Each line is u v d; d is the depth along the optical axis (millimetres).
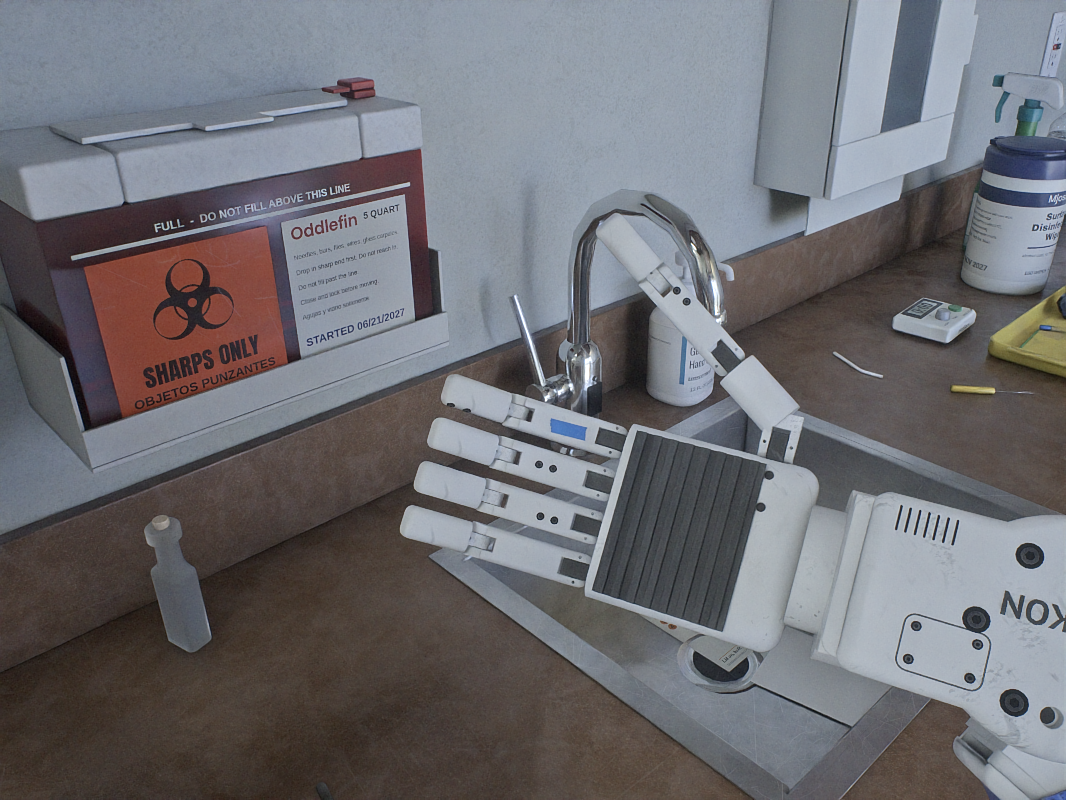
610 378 1020
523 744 585
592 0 835
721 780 558
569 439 405
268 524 763
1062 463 879
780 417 387
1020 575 310
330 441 779
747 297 1160
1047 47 1576
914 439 923
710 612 372
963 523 318
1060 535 309
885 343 1135
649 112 939
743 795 548
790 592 373
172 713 612
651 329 976
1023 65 1542
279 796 552
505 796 550
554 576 399
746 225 1131
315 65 672
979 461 884
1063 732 298
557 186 884
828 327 1182
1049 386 1024
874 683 837
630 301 1001
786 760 763
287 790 556
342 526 801
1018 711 302
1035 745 300
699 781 558
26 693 630
